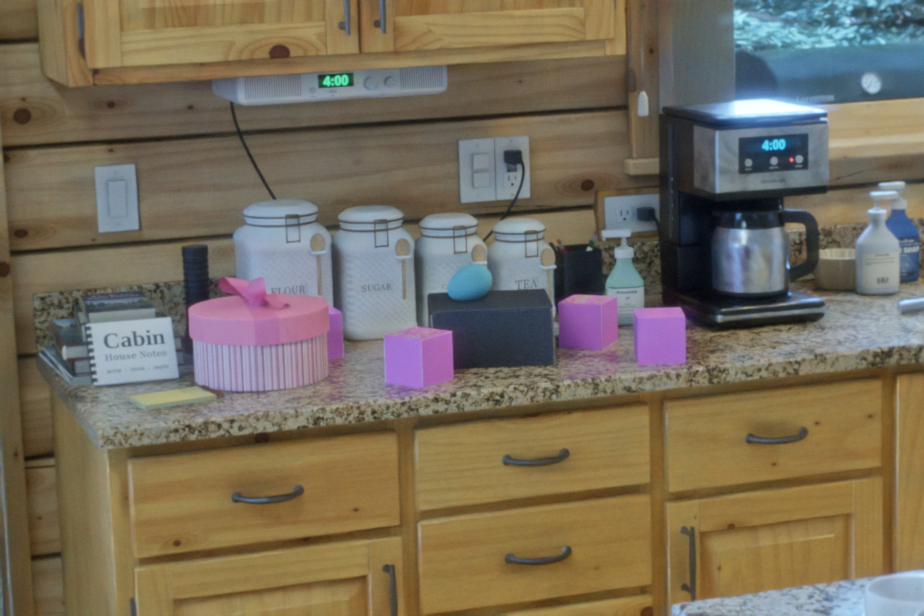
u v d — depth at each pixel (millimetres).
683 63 4106
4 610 3889
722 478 3723
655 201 4254
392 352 3580
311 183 4051
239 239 3881
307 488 3502
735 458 3724
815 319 3969
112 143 3953
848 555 3839
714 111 3924
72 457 3768
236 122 3965
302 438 3500
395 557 3567
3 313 3895
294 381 3581
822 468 3778
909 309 3998
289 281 3848
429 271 3968
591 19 3819
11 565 3972
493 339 3673
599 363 3689
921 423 3823
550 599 3686
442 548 3589
